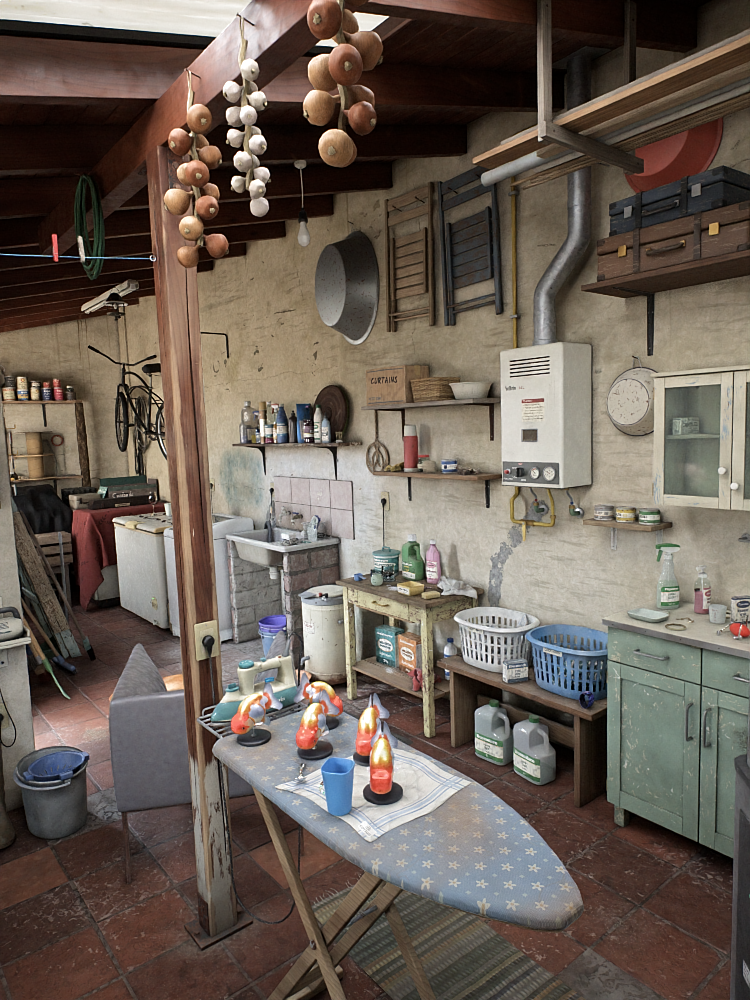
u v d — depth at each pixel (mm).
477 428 3739
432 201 3793
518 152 2287
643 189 2843
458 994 1998
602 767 3025
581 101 2889
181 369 2056
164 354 2077
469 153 3592
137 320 7503
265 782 1547
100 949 2231
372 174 3981
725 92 1939
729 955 2112
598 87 2987
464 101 2730
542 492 3438
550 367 3042
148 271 5634
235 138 1514
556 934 2222
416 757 1632
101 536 6526
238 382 5827
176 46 2018
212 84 1700
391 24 2252
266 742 1740
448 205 3686
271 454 5511
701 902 2341
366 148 3193
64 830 2859
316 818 1396
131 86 1921
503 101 2872
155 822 2948
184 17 1990
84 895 2496
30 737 3119
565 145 2133
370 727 1594
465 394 3505
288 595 4679
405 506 4276
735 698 2344
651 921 2263
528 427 3170
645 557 3031
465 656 3474
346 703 4146
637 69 2843
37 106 2183
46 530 6808
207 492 2134
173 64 1991
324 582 4833
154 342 7187
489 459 3692
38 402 7230
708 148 2626
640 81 1892
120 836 2854
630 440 3032
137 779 2495
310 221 4773
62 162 2381
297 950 2194
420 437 4105
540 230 3294
